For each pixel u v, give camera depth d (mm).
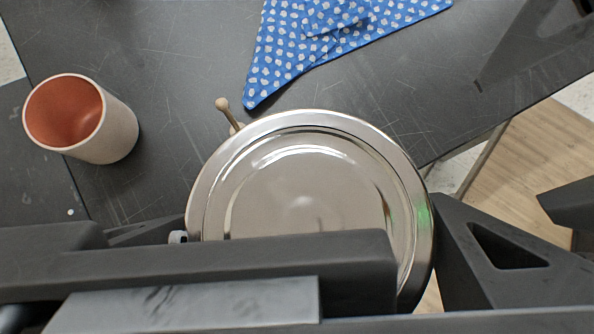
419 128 421
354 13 429
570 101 1223
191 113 423
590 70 438
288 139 106
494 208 578
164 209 400
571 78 435
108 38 442
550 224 574
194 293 52
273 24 432
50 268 58
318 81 433
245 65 436
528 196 583
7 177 705
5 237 67
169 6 452
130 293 54
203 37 443
